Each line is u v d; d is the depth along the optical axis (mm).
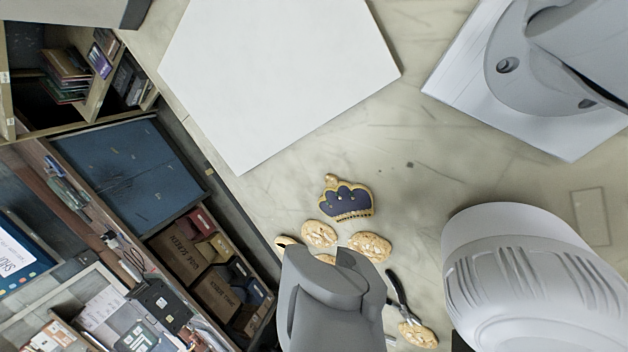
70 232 1722
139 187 1629
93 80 1161
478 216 209
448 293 187
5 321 1380
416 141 230
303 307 143
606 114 156
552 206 207
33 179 1637
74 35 1041
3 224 1388
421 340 374
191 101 326
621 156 171
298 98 250
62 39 1097
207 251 2296
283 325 184
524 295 140
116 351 1732
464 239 200
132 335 1828
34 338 1357
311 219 360
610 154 173
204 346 2200
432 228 273
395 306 368
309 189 329
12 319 1401
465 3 166
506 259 160
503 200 223
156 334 1953
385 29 194
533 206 202
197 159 1953
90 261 1736
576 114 156
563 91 131
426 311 352
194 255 2214
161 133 1897
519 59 147
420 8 178
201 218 2025
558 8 81
